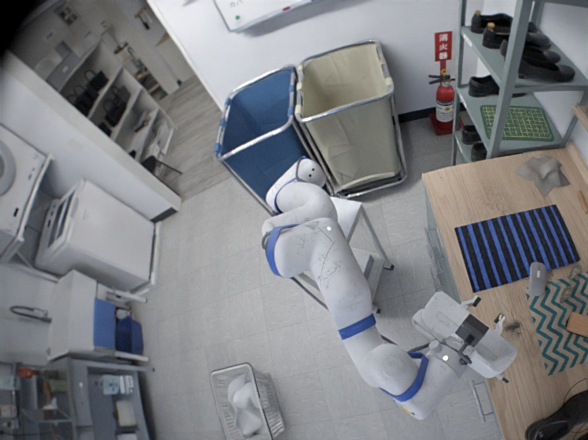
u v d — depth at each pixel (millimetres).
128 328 1648
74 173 951
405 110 2093
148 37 1738
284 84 1432
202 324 1733
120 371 1354
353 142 1456
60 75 622
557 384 904
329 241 513
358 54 1433
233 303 1787
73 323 891
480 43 891
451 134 2175
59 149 733
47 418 509
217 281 1829
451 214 1066
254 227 1951
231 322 1748
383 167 1754
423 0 1206
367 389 1663
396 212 1979
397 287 1838
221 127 1189
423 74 1790
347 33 1293
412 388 472
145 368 1492
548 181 1108
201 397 1575
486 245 1030
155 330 1693
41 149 620
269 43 1141
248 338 1723
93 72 958
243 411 1482
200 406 1554
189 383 1597
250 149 1192
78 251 967
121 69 1256
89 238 1070
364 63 1514
